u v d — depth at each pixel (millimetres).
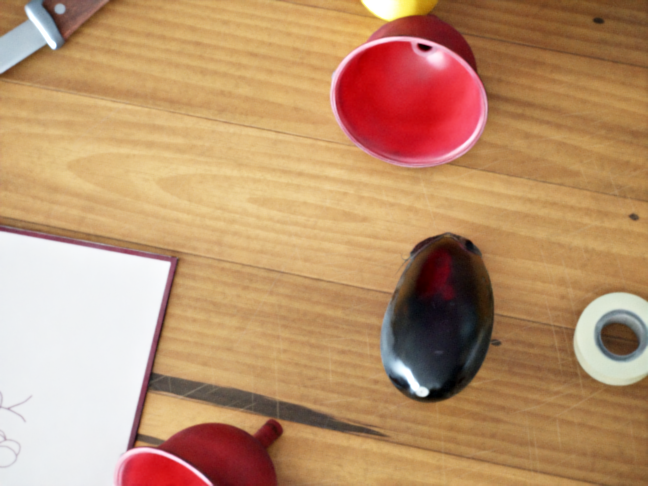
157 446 943
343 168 1062
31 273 1047
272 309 1035
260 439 989
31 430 1015
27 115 1083
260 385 1020
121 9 1104
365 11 1096
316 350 1025
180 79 1087
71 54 1096
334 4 1099
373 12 1071
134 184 1065
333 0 1100
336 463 1003
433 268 967
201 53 1092
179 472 992
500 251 1040
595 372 1000
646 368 993
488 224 1046
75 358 1028
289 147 1068
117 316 1036
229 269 1044
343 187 1058
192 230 1053
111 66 1092
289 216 1054
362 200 1055
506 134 1065
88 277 1044
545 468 996
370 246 1045
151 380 1024
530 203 1049
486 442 1003
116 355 1028
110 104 1083
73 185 1066
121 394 1020
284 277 1041
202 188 1062
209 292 1040
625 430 1001
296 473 1002
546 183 1053
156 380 1024
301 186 1060
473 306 946
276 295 1038
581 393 1010
